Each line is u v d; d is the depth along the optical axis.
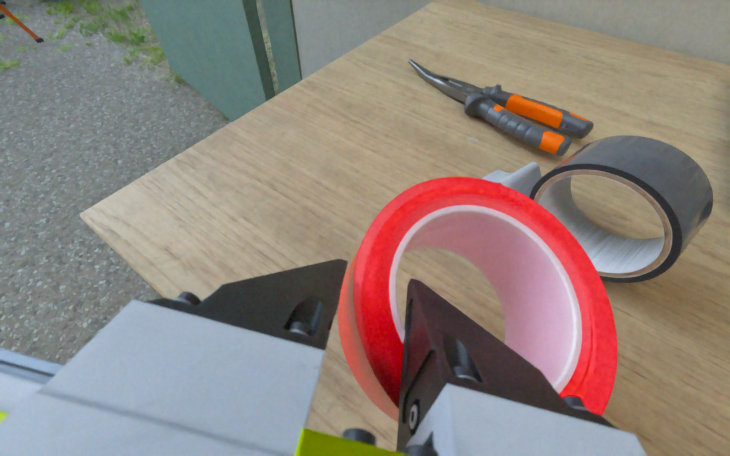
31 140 1.564
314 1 0.841
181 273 0.246
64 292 1.083
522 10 0.587
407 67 0.449
